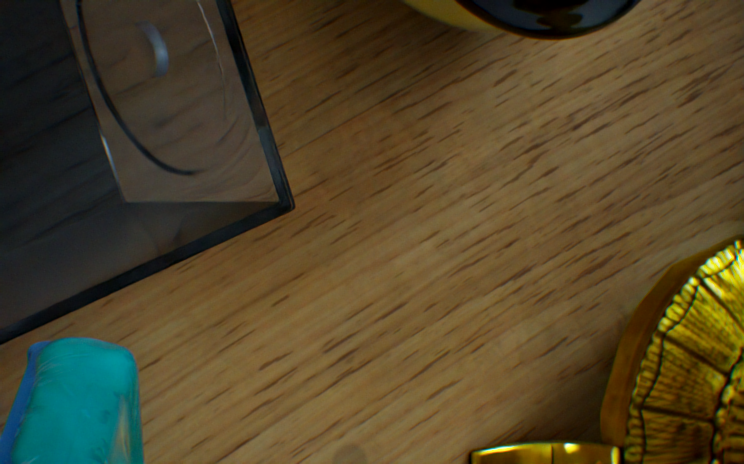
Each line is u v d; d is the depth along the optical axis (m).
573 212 0.517
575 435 0.519
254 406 0.456
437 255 0.489
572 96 0.516
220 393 0.450
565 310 0.516
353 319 0.473
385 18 0.478
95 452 0.180
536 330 0.510
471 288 0.496
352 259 0.473
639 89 0.531
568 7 0.441
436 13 0.454
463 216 0.494
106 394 0.194
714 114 0.550
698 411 0.490
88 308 0.429
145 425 0.438
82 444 0.181
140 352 0.437
